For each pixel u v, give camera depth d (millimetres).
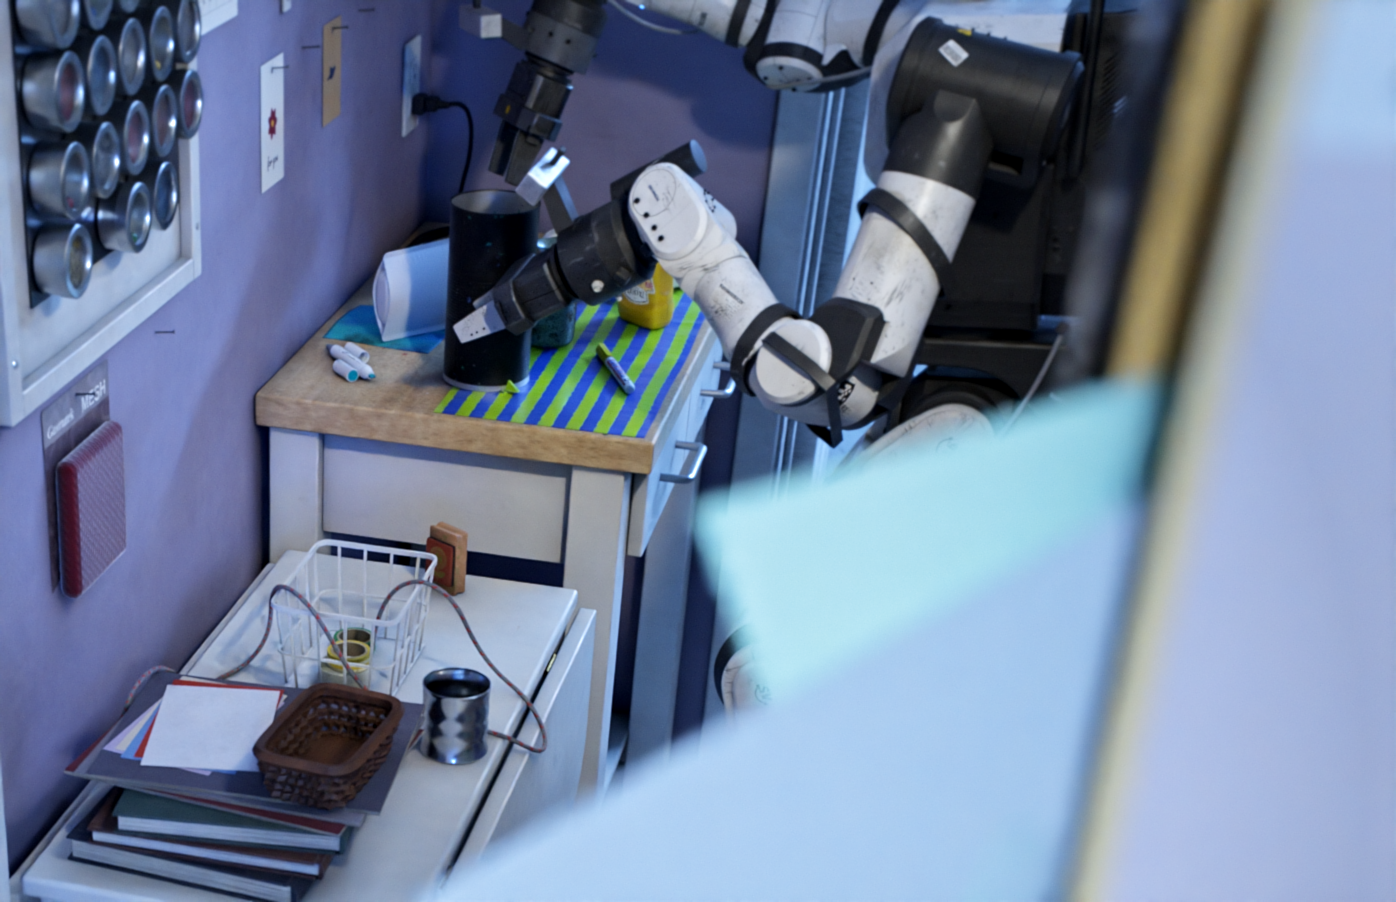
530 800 2136
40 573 1936
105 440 1980
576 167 2979
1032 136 1954
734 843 410
